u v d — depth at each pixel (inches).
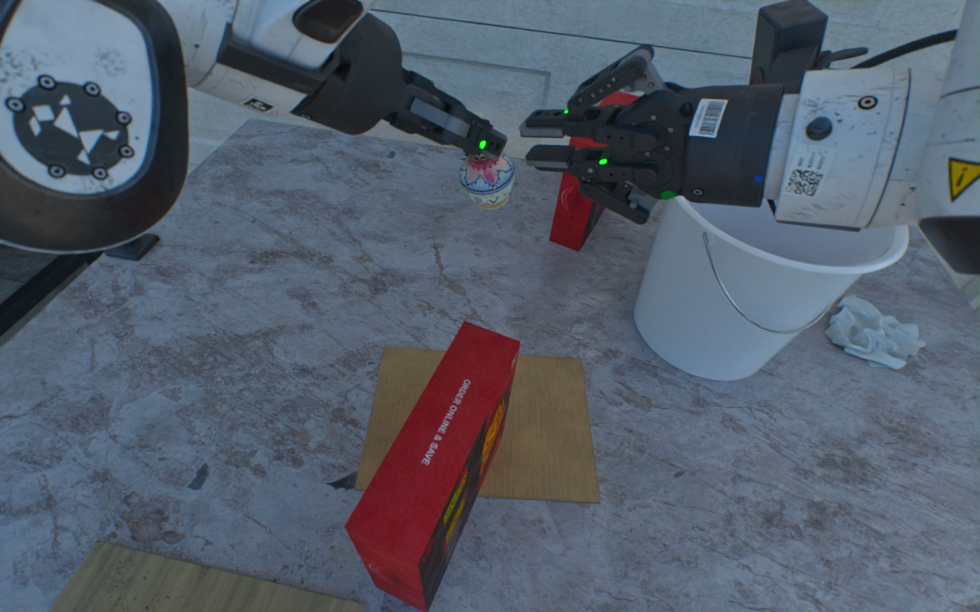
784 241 28.82
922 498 23.88
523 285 32.43
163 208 8.35
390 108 11.93
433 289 31.75
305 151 42.14
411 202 37.99
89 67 6.84
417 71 47.11
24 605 19.01
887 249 21.31
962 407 27.66
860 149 9.70
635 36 40.96
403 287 31.72
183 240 33.66
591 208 32.31
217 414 24.93
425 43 44.85
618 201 14.74
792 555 21.77
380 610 19.52
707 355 26.38
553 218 34.19
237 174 39.29
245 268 32.14
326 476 23.07
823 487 24.00
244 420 24.79
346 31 9.33
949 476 24.75
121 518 21.34
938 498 23.93
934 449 25.75
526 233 36.15
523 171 41.81
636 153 13.31
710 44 40.27
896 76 9.74
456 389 17.00
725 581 20.90
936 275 35.37
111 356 26.96
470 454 15.82
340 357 27.73
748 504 23.23
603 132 13.06
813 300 21.91
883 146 9.50
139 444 23.64
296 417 25.05
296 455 23.69
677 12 39.11
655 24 40.03
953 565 21.84
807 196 10.60
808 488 23.92
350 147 42.96
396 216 36.70
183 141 8.32
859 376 28.77
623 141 12.97
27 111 6.47
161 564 19.91
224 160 40.55
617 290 32.58
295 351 27.84
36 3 6.37
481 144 13.92
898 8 36.13
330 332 28.90
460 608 19.71
